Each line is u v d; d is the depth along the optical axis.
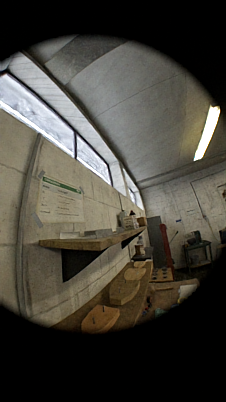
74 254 0.355
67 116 1.157
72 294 0.331
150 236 2.610
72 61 0.699
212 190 2.541
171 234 2.995
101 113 1.264
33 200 0.359
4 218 0.258
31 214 0.334
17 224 0.285
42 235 0.342
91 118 1.329
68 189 0.540
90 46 0.581
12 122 0.361
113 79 0.879
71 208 0.514
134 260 1.065
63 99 0.966
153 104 1.125
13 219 0.279
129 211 1.534
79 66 0.751
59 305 0.267
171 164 2.529
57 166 0.526
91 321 0.212
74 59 0.684
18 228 0.269
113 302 0.332
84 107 1.179
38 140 0.434
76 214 0.529
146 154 2.098
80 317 0.257
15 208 0.296
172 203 3.295
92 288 0.428
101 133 1.577
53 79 0.810
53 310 0.240
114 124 1.428
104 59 0.698
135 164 2.433
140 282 0.479
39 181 0.405
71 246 0.236
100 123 1.408
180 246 2.687
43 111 1.055
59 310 0.255
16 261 0.229
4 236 0.240
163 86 0.894
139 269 0.640
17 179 0.330
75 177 0.631
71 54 0.637
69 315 0.267
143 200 3.964
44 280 0.277
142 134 1.604
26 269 0.251
